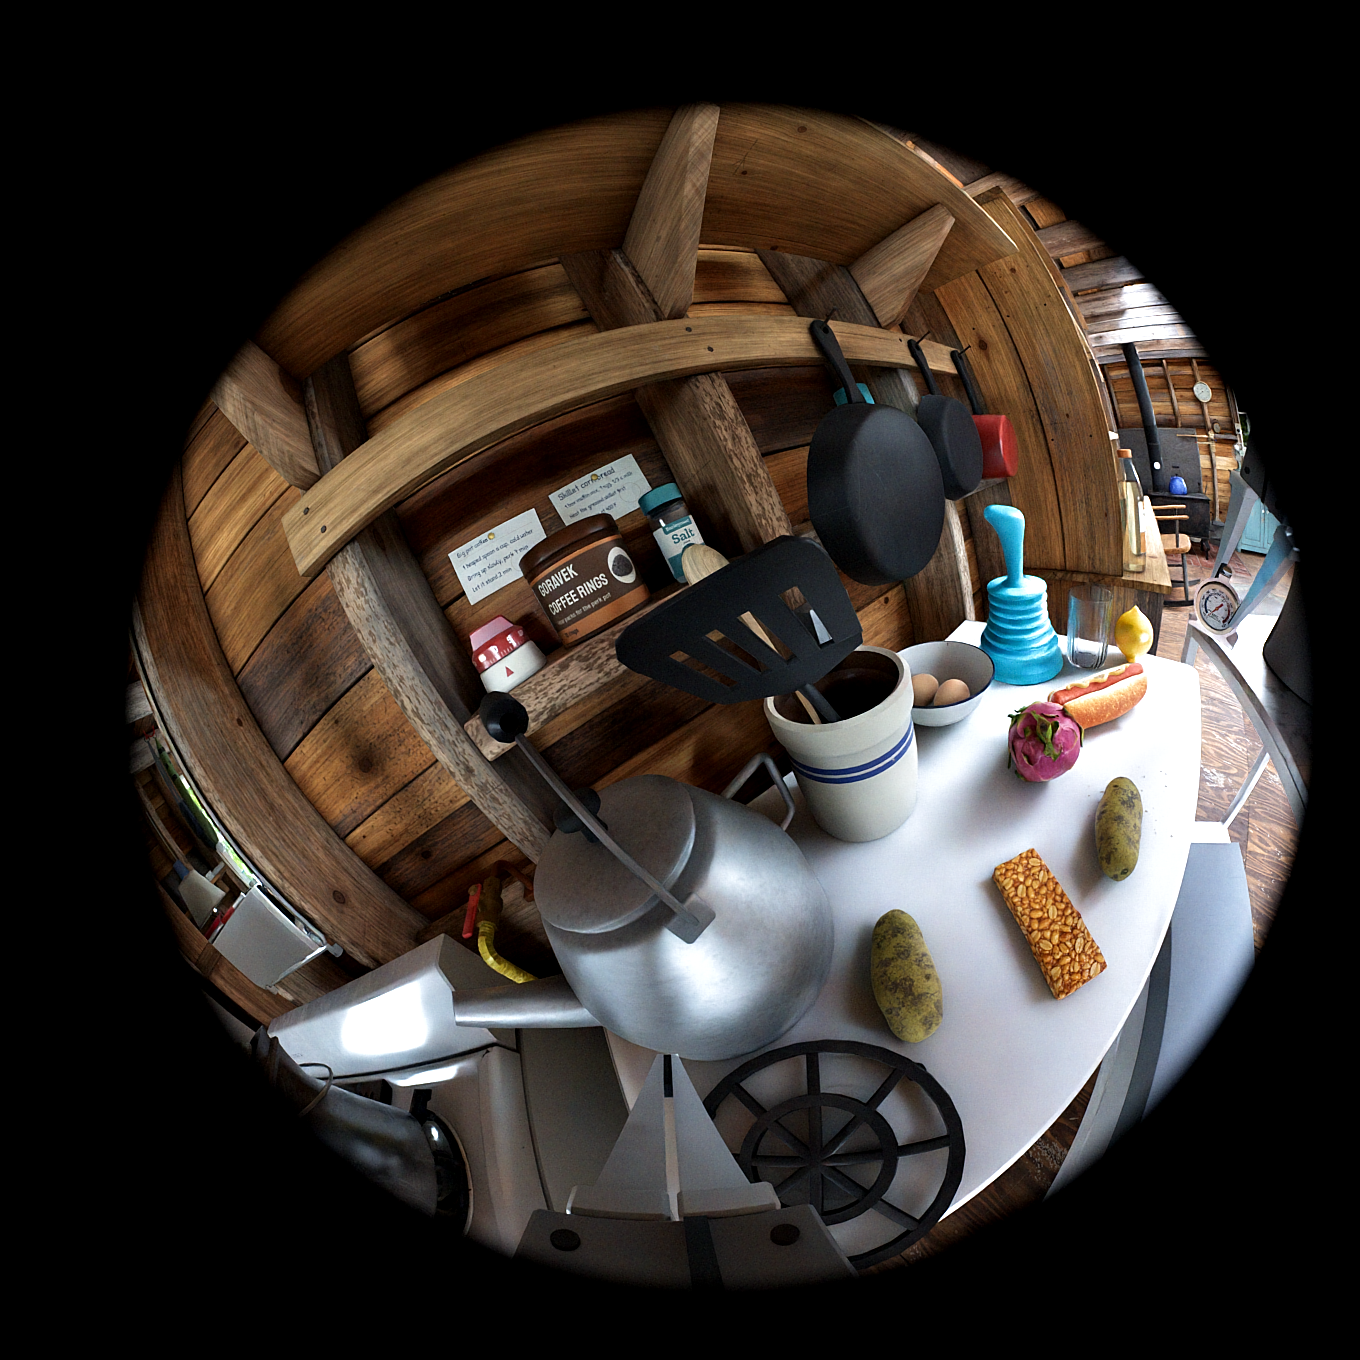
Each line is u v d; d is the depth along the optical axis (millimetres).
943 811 274
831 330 256
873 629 643
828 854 299
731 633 122
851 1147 80
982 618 851
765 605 110
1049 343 230
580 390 205
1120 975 74
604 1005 141
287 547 191
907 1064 111
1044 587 292
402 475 163
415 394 222
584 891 156
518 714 121
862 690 319
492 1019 121
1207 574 803
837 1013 171
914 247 156
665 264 156
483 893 285
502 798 290
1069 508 438
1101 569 436
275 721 227
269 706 218
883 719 218
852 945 214
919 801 298
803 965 167
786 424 454
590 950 140
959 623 572
